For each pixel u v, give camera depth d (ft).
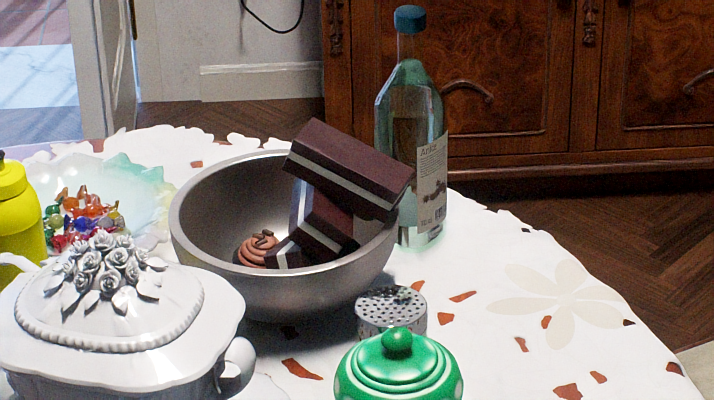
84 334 4.840
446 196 6.103
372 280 5.638
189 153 6.741
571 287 5.890
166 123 12.053
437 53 10.359
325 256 5.563
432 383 4.940
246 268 5.434
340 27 10.223
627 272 10.395
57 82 12.604
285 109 12.187
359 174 5.528
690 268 10.416
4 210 5.397
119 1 11.553
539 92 10.547
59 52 13.011
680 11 10.291
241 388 4.981
